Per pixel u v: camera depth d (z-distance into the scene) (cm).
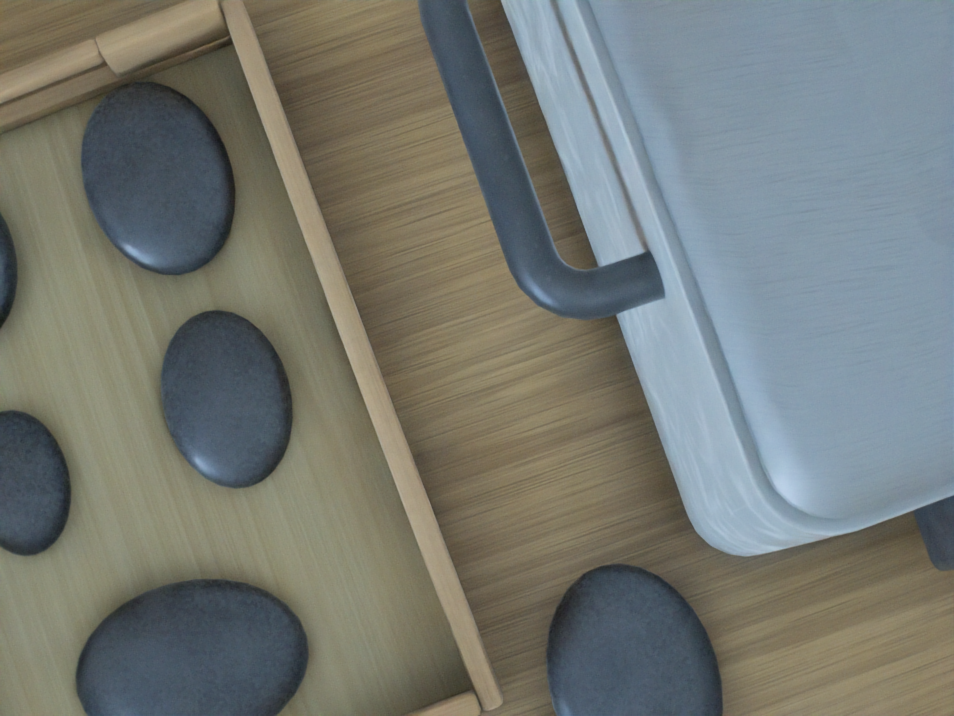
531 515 64.4
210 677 60.3
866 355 44.2
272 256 65.5
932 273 44.0
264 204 65.8
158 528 63.8
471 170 66.7
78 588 63.5
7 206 66.0
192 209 63.4
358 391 64.5
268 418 62.3
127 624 61.0
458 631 60.3
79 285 65.4
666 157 46.5
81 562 63.6
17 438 62.5
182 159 63.6
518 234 50.1
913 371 44.2
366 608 63.2
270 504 63.9
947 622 63.5
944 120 44.6
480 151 50.7
